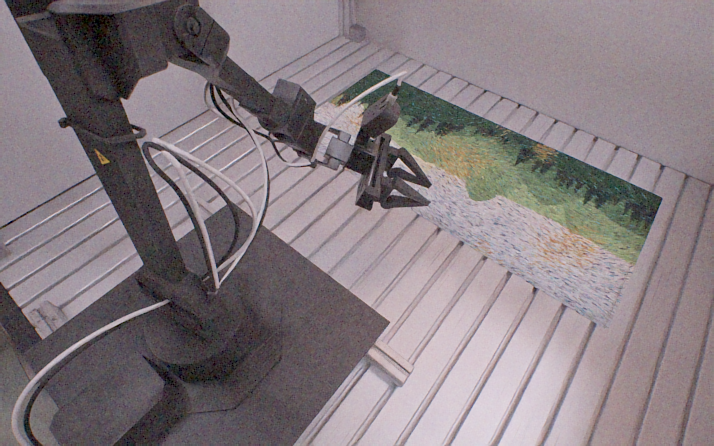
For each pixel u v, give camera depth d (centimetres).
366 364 56.4
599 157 83.5
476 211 73.3
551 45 81.8
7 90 59.2
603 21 73.2
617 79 77.8
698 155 77.0
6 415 113.6
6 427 111.6
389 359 53.3
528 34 83.4
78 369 50.6
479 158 82.5
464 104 94.5
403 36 104.6
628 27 71.2
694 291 63.6
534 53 85.1
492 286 63.4
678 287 65.3
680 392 53.7
